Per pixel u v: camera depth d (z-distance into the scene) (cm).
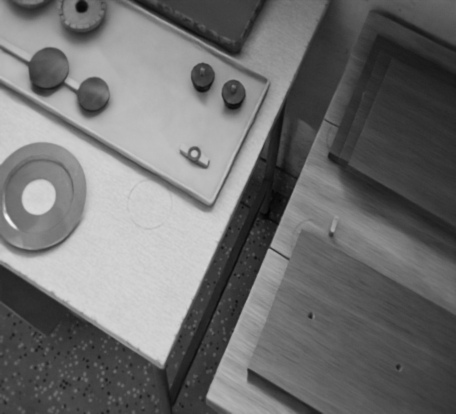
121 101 113.7
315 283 104.1
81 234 105.4
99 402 171.7
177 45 118.1
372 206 110.8
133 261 104.1
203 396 173.0
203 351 177.1
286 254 107.4
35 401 171.4
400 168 107.9
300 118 164.8
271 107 114.6
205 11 121.0
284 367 99.3
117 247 104.8
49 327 157.6
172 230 106.1
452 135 110.4
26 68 115.5
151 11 121.0
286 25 120.7
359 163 108.0
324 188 111.7
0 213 105.2
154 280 103.1
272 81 116.4
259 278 105.8
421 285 106.2
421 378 99.3
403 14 125.3
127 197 107.9
